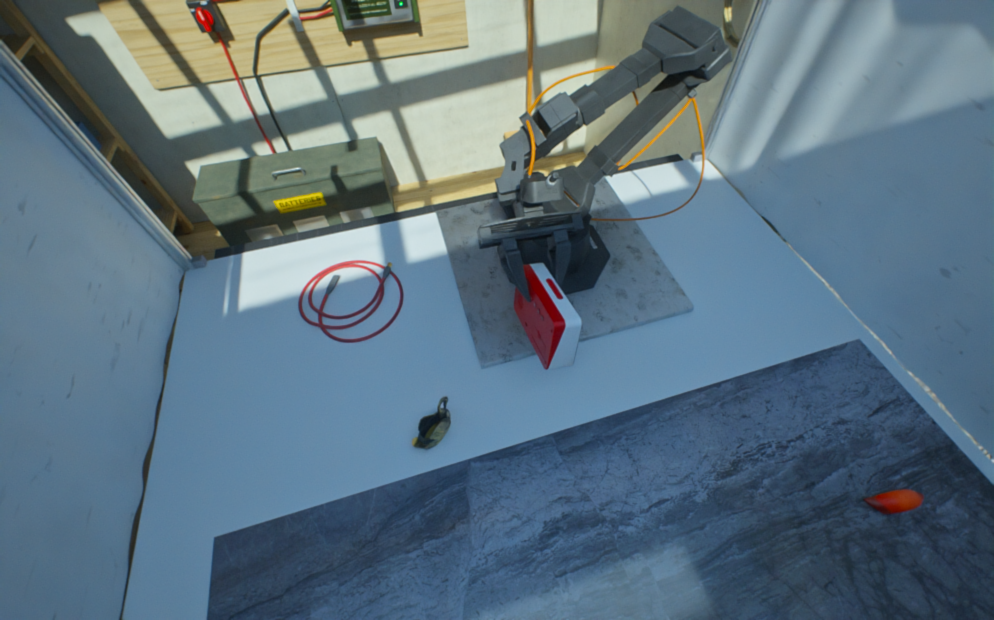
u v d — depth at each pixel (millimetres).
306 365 739
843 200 754
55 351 544
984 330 605
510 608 533
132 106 1760
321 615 531
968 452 639
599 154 718
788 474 621
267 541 580
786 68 799
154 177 1967
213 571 560
